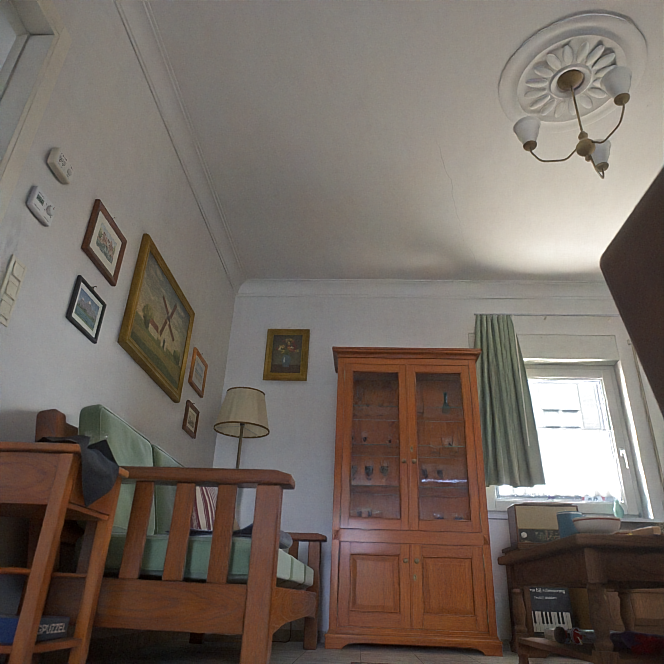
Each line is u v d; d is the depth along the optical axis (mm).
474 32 2596
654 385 1029
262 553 1580
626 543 1523
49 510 1297
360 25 2588
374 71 2814
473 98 2940
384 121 3108
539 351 4401
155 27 2626
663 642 1509
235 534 1749
